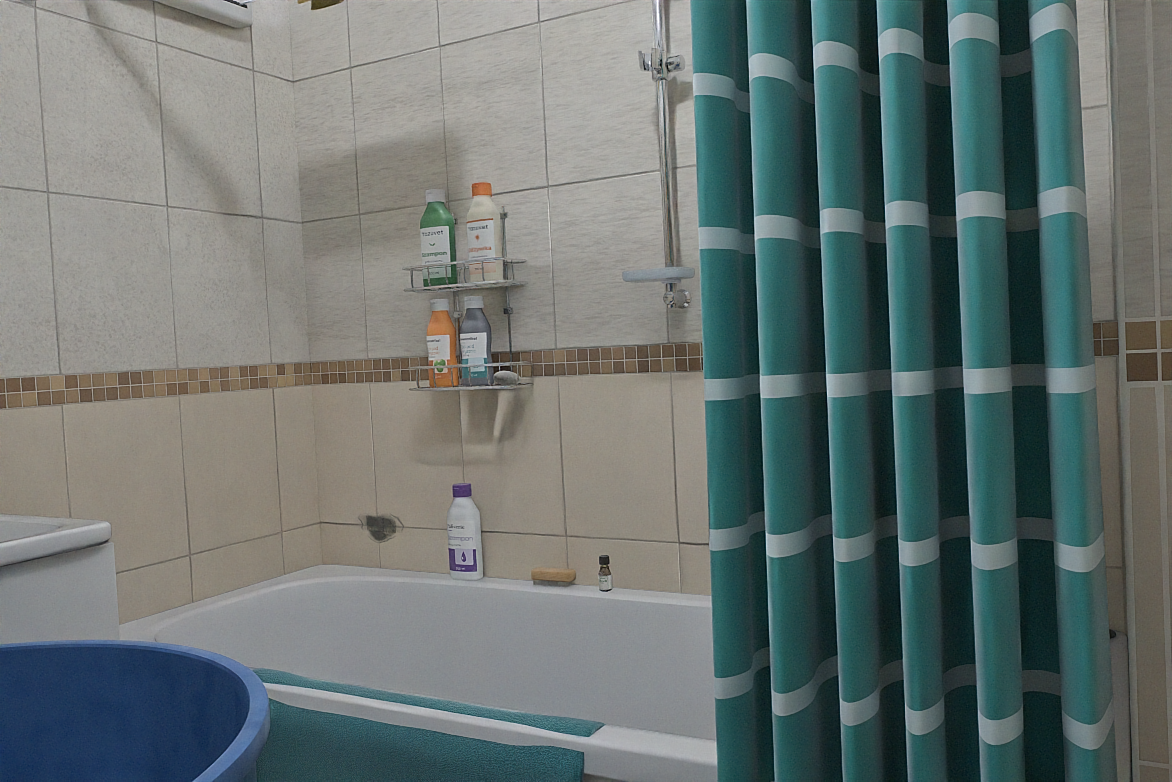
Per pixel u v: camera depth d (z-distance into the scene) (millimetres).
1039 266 930
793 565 924
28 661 985
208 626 1948
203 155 2077
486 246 1975
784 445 917
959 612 977
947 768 958
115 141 1895
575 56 1943
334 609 2157
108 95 1885
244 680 841
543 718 1261
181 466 2006
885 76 857
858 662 891
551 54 1969
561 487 2014
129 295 1912
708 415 966
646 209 1887
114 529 1870
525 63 1999
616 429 1945
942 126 967
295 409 2287
